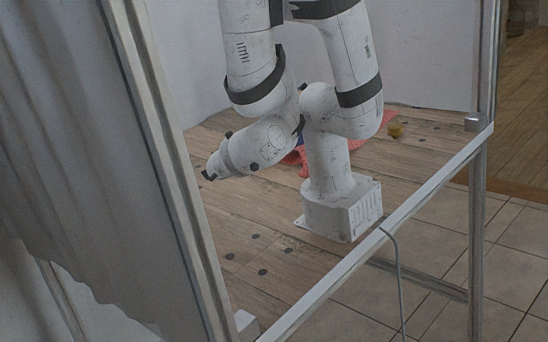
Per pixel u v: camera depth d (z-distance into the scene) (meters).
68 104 0.679
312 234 1.017
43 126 0.735
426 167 1.165
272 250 0.994
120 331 1.676
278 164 1.293
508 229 2.171
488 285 1.918
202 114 1.624
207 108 1.647
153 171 0.596
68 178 0.770
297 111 0.889
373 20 1.418
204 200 1.199
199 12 1.538
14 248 1.369
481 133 1.268
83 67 0.578
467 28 1.268
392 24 1.402
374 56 0.794
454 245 2.137
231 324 0.754
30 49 0.669
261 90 0.797
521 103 3.155
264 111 0.826
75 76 0.596
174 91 1.531
